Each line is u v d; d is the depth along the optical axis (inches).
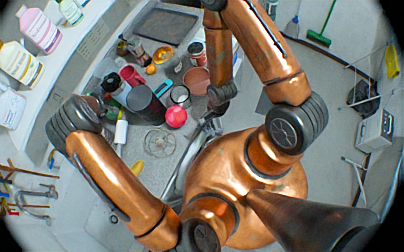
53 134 11.26
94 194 44.18
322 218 3.22
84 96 18.21
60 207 33.54
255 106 68.12
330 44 59.16
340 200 50.79
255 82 70.96
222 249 54.25
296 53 71.83
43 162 31.64
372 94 48.72
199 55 32.10
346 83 63.61
